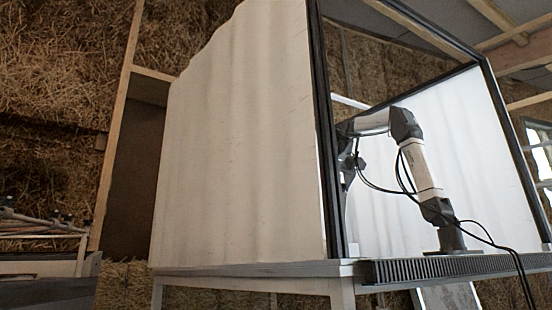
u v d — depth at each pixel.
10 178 1.553
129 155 2.078
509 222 1.328
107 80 1.835
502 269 0.845
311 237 0.609
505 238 1.319
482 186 1.450
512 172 1.371
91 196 1.572
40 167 1.547
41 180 1.624
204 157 1.169
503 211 1.352
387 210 1.800
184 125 1.367
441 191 0.964
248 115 0.966
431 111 1.739
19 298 0.702
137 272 1.533
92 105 1.717
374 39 3.698
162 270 1.267
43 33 1.738
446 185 1.580
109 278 1.461
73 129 1.631
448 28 3.631
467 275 0.744
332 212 0.630
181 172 1.270
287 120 0.773
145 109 2.258
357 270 0.605
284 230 0.705
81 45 1.877
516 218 1.315
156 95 2.191
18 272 0.993
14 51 1.562
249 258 0.803
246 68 1.048
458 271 0.732
